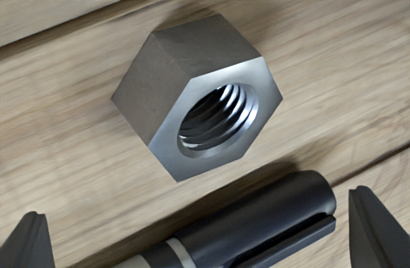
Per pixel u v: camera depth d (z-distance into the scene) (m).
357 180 0.266
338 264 0.301
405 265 0.098
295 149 0.233
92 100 0.175
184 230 0.222
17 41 0.158
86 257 0.211
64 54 0.162
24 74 0.160
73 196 0.192
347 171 0.258
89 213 0.200
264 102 0.180
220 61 0.167
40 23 0.154
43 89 0.165
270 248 0.222
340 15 0.203
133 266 0.213
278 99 0.182
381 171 0.271
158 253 0.216
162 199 0.213
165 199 0.213
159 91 0.167
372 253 0.103
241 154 0.189
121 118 0.183
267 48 0.196
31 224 0.115
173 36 0.171
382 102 0.242
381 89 0.237
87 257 0.211
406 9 0.217
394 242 0.103
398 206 0.297
